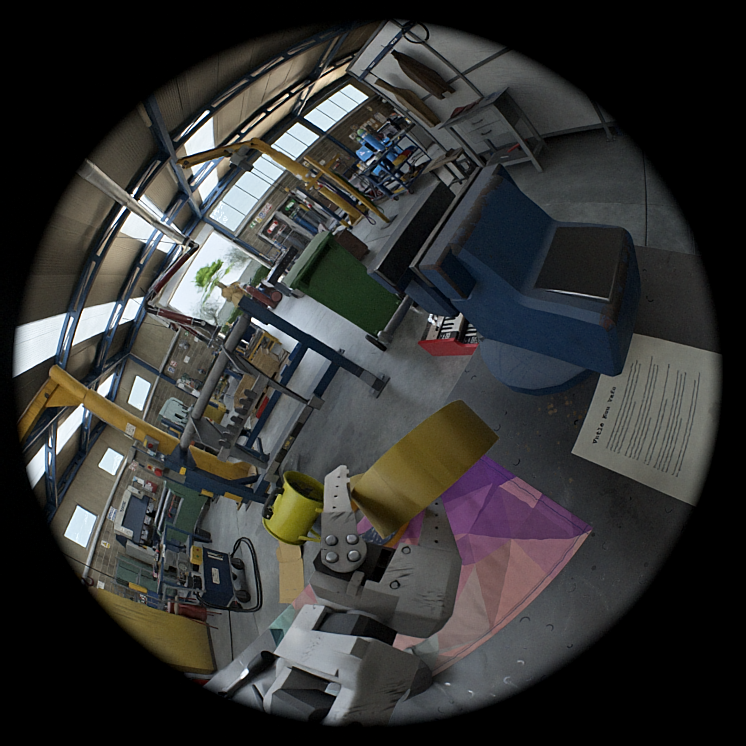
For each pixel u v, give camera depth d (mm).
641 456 153
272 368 3944
